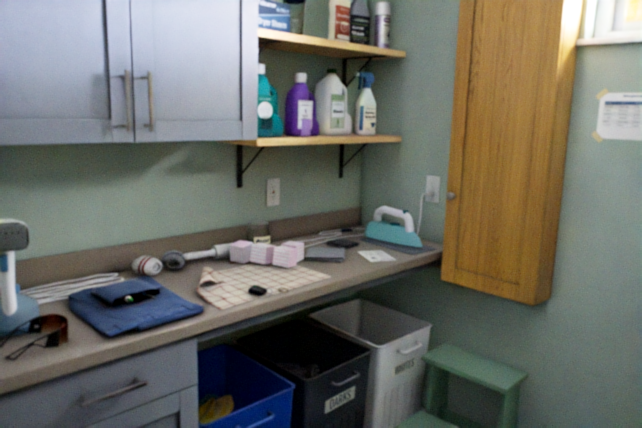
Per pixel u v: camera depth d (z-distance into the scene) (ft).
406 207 7.965
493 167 6.404
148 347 4.280
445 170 7.414
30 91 4.173
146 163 5.981
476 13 6.351
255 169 7.061
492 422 7.303
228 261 6.396
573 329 6.377
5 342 4.022
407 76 7.703
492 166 6.412
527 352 6.828
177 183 6.288
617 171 5.849
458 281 6.894
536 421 6.840
